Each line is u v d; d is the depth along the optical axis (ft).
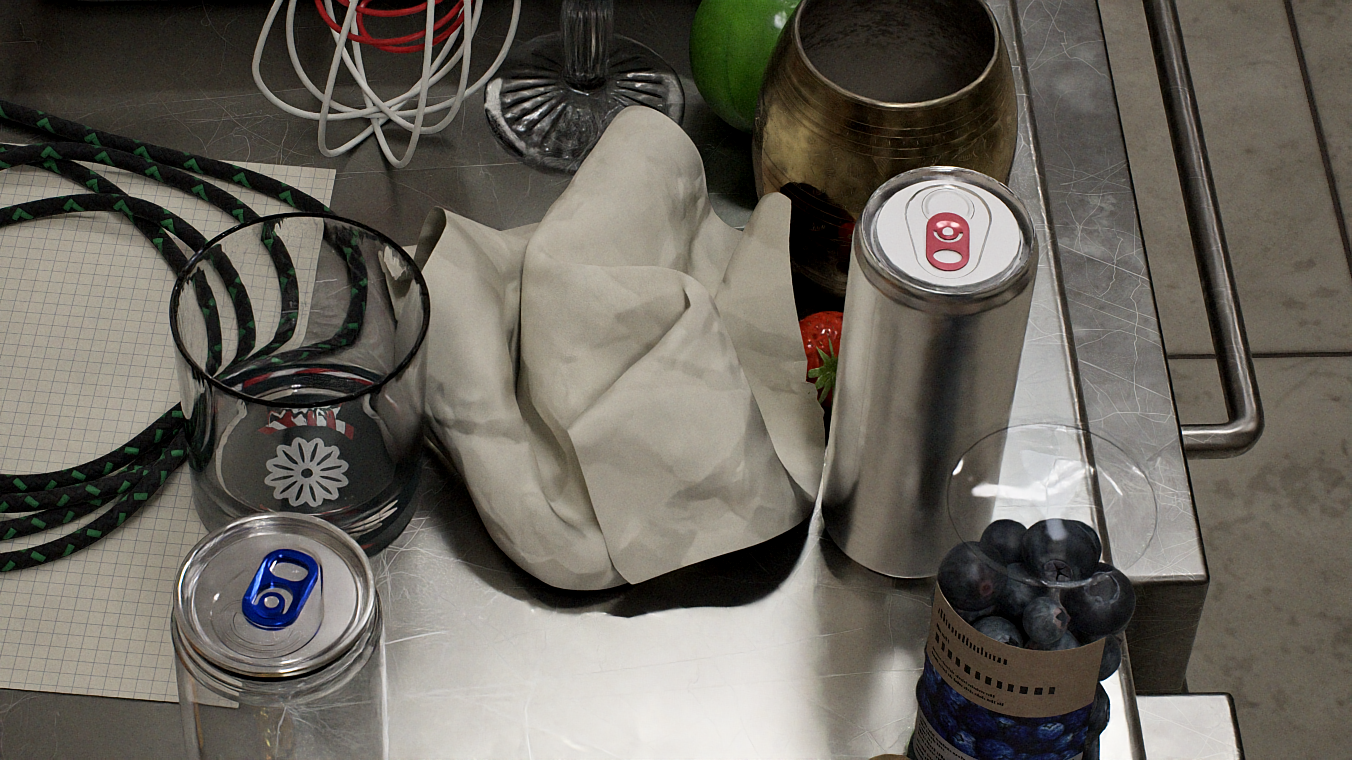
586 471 3.617
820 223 3.810
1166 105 4.706
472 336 3.650
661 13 4.276
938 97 4.009
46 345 3.881
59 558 3.677
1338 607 6.595
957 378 3.435
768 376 3.826
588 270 3.688
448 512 3.753
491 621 3.660
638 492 3.643
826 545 3.745
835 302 3.961
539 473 3.680
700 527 3.657
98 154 4.030
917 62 3.989
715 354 3.651
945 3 3.881
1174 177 7.320
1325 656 6.518
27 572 3.674
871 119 3.702
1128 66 7.533
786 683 3.624
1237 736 3.832
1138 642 4.059
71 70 4.168
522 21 4.256
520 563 3.679
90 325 3.903
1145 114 7.439
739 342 3.827
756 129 3.848
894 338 3.408
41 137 4.094
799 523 3.763
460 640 3.643
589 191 3.810
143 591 3.664
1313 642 6.538
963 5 3.857
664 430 3.619
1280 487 6.781
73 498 3.696
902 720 3.600
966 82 3.966
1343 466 6.822
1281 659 6.509
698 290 3.672
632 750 3.561
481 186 4.072
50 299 3.926
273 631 3.018
